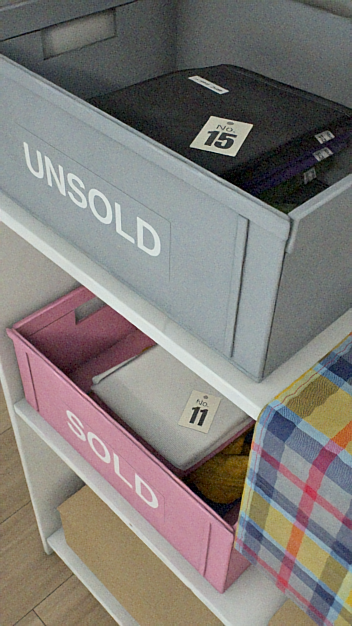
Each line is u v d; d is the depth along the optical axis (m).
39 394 0.912
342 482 0.450
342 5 0.668
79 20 0.704
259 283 0.442
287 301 0.459
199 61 0.795
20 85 0.542
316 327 0.530
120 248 0.554
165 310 0.550
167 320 0.551
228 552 0.705
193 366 0.527
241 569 0.785
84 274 0.590
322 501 0.478
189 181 0.436
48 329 0.918
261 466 0.518
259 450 0.508
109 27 0.738
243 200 0.407
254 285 0.447
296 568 0.561
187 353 0.525
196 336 0.534
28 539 1.340
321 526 0.496
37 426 0.946
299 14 0.663
